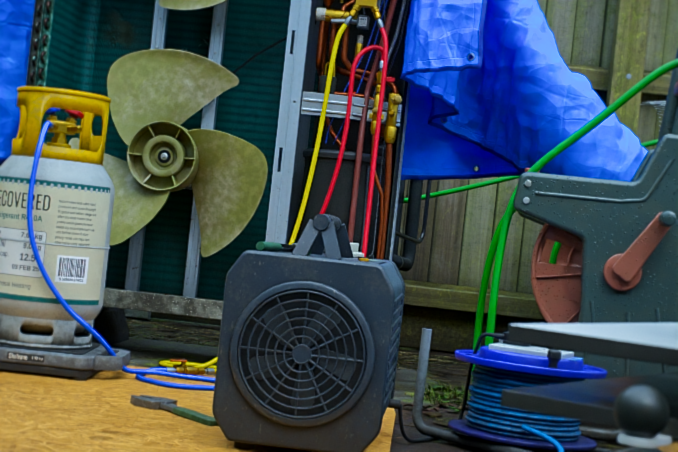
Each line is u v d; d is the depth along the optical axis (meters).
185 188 3.418
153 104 3.326
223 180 3.308
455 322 4.432
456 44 3.082
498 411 2.365
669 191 2.647
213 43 3.425
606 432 2.659
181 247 3.515
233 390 2.054
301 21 3.211
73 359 2.666
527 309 4.366
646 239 2.624
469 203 4.438
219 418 2.056
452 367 3.943
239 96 3.501
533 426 2.350
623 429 1.042
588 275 2.669
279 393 2.034
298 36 3.211
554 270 2.738
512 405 1.145
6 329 2.699
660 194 2.650
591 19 4.409
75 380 2.672
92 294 2.747
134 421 2.240
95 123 3.538
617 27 4.256
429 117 3.532
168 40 3.524
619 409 1.041
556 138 3.266
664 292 2.645
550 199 2.684
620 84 4.252
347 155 3.218
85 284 2.726
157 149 3.322
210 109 3.426
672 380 1.425
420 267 4.446
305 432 2.044
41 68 3.267
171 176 3.317
